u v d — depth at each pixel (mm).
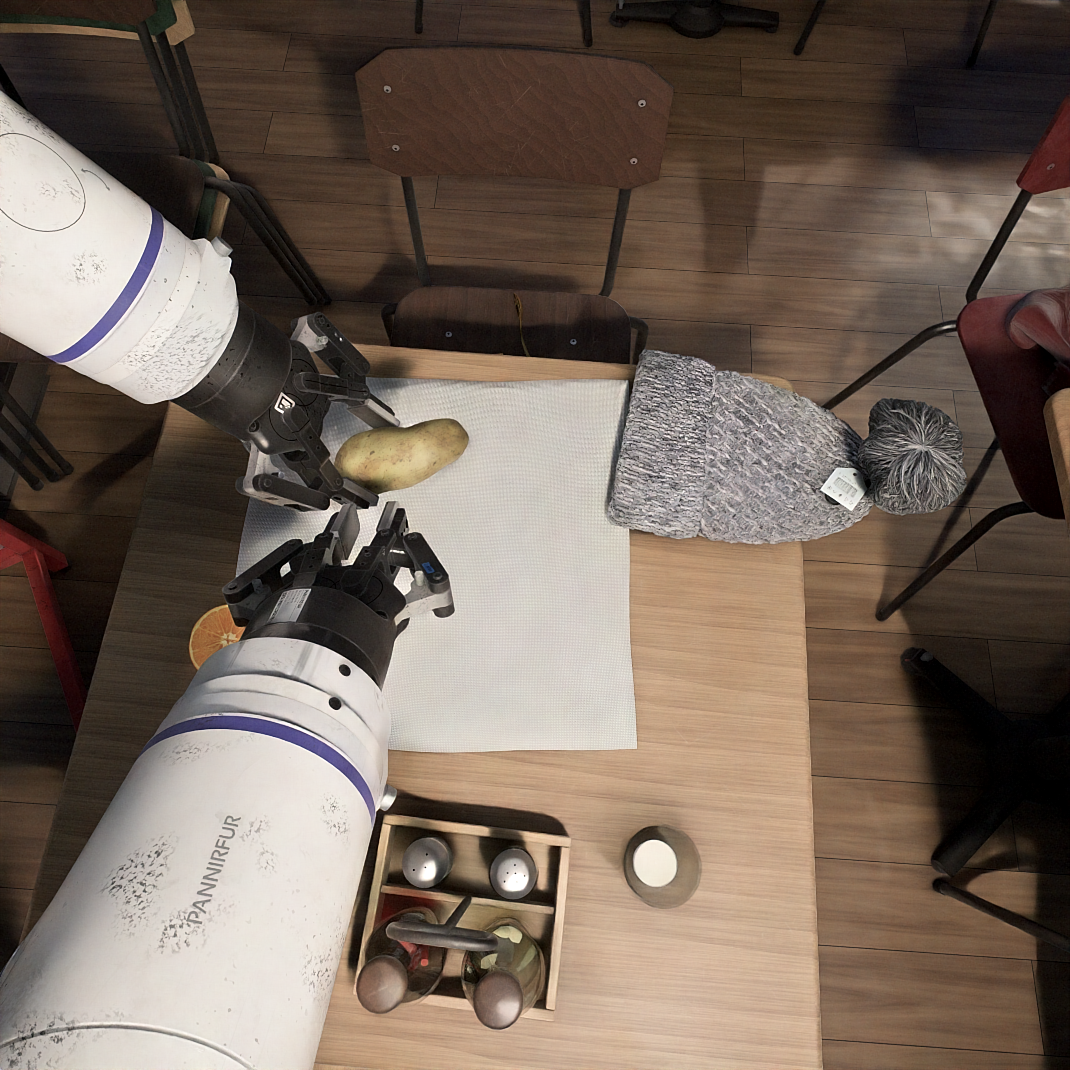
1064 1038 1309
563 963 679
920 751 1468
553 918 666
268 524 816
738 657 772
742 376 860
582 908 694
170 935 230
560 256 1854
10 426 1435
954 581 1584
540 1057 654
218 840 257
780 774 734
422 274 1273
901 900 1379
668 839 714
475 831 676
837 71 2068
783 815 722
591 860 707
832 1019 1316
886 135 1993
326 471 542
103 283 387
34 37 2088
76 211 372
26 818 1415
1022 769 1399
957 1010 1322
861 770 1455
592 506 826
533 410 865
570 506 826
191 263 426
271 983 237
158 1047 208
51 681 1500
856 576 1586
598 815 721
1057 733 1431
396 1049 656
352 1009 665
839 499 802
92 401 1710
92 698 754
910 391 1735
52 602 1420
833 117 2012
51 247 367
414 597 432
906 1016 1318
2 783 1435
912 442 744
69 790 725
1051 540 1616
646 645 776
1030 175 1074
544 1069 652
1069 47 2106
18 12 1096
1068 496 847
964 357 1767
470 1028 661
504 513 823
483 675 764
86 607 1551
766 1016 666
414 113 1034
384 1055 654
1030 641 1542
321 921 266
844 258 1859
